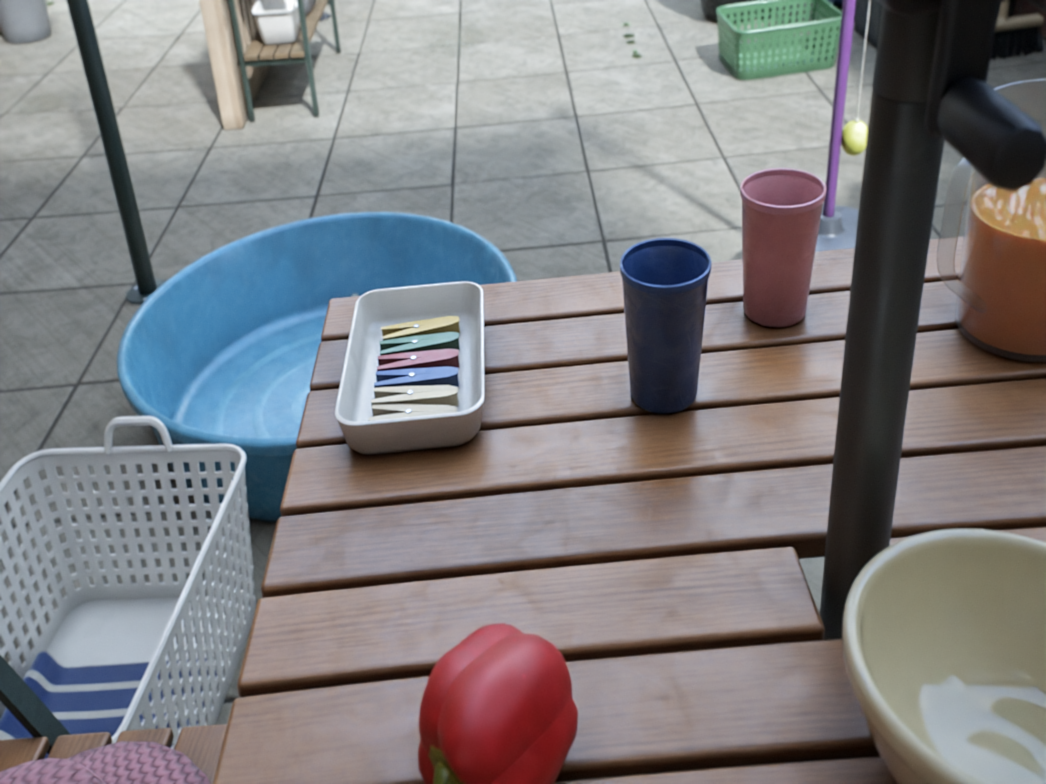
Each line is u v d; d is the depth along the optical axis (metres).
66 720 1.622
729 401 0.796
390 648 0.616
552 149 3.391
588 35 4.373
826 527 0.674
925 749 0.444
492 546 0.680
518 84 3.939
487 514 0.707
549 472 0.739
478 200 3.106
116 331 2.612
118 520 2.016
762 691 0.573
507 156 3.370
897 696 0.532
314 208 3.148
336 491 0.739
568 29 4.461
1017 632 0.546
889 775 0.528
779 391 0.799
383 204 3.134
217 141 3.652
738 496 0.703
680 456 0.743
